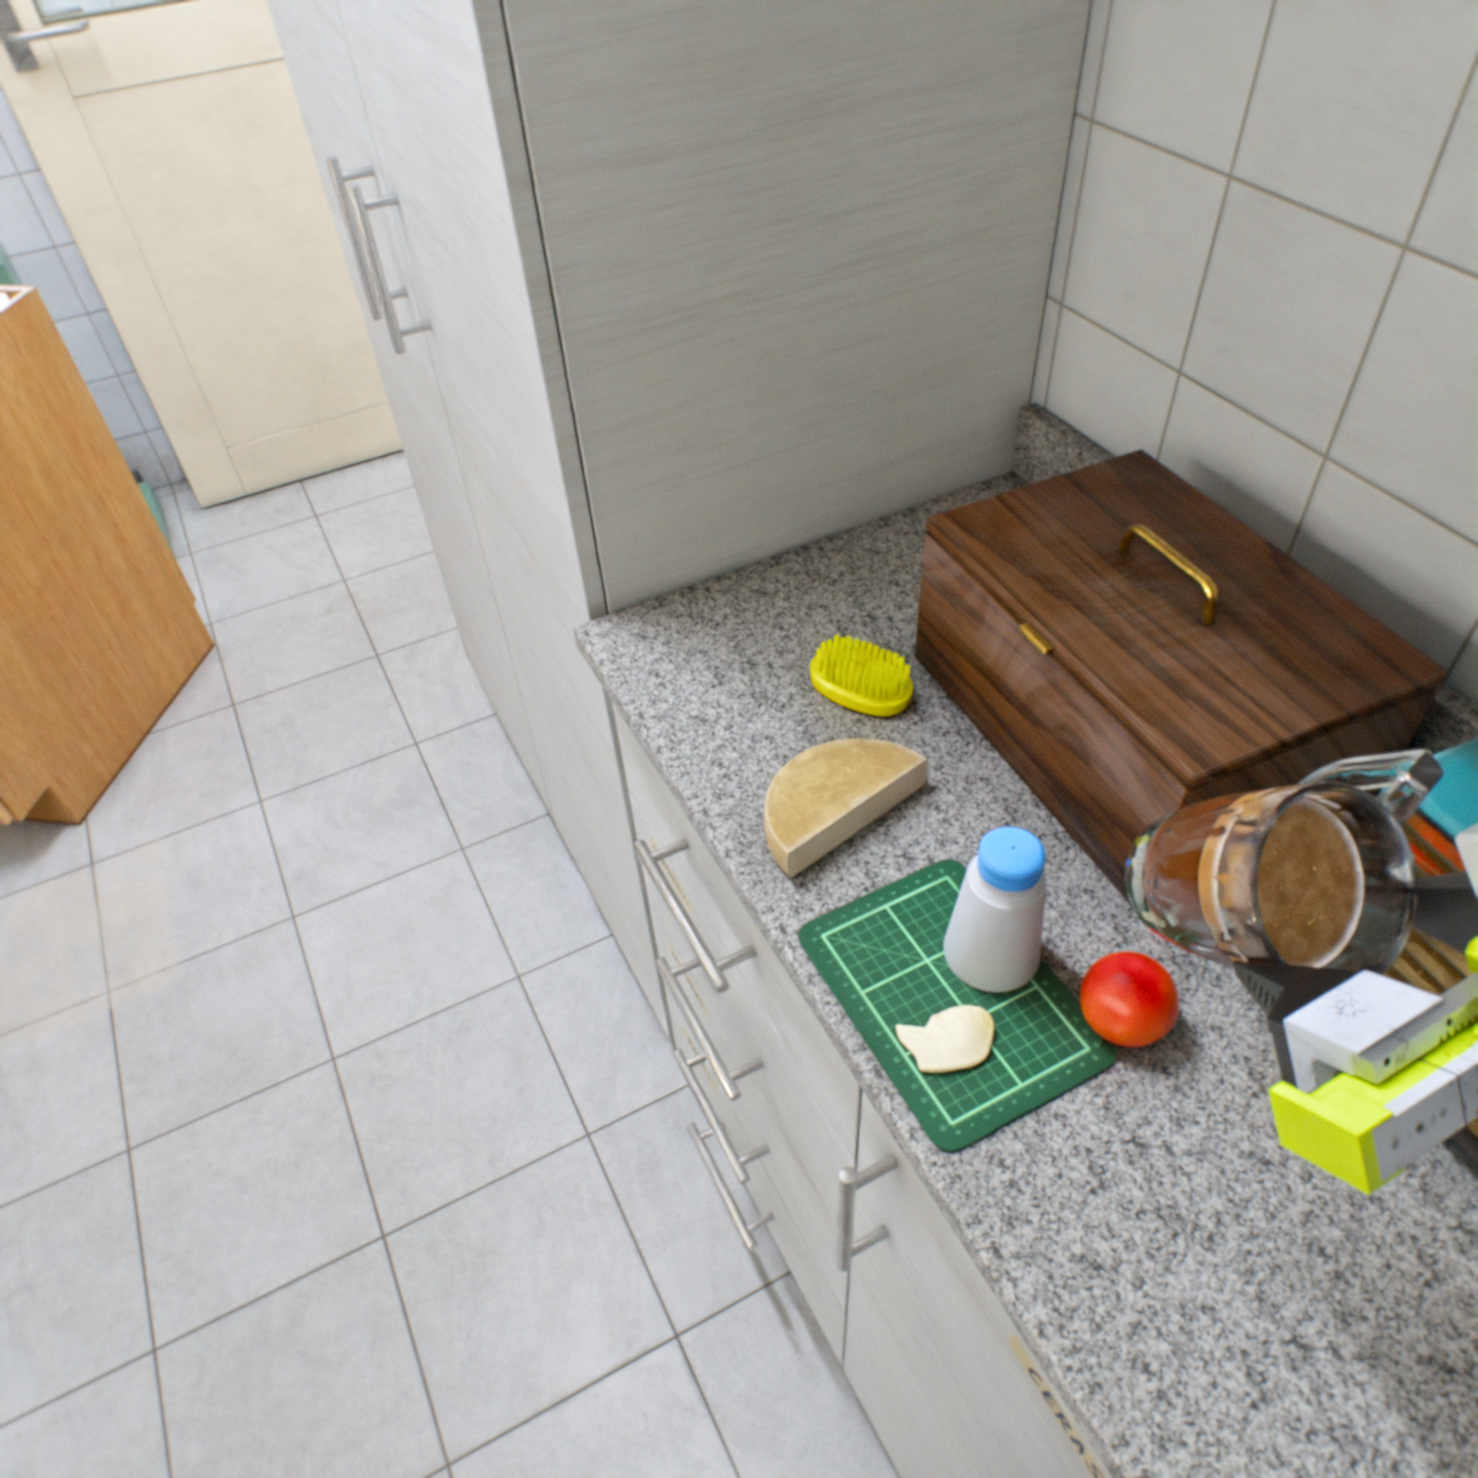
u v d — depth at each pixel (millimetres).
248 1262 1481
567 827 1713
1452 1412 536
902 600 985
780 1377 1352
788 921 754
